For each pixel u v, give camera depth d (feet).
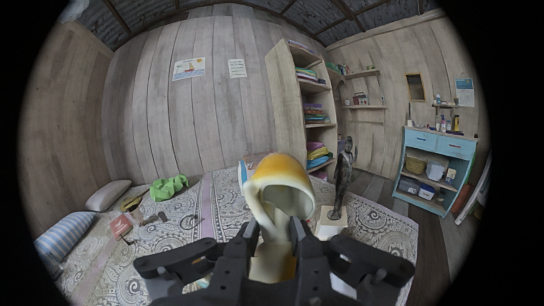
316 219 1.002
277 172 0.331
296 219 0.271
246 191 0.326
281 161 0.381
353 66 3.099
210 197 1.749
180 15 1.329
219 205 1.534
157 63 1.874
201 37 2.150
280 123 3.315
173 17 1.236
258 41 2.853
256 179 0.344
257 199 0.316
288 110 2.816
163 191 1.556
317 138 3.908
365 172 4.165
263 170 0.354
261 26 2.679
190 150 2.908
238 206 1.475
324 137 3.573
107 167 1.594
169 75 2.206
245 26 2.491
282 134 3.347
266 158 0.422
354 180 3.941
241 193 1.678
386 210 0.551
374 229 0.467
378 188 2.619
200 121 2.860
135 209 0.795
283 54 2.205
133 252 0.352
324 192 1.432
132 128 2.038
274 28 2.858
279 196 0.565
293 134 2.864
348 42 2.326
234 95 3.040
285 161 0.385
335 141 3.143
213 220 1.216
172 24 1.401
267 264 0.185
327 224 0.659
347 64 3.381
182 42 1.972
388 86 1.698
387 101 2.090
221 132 3.118
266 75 3.244
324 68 2.577
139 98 1.937
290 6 1.783
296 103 2.460
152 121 2.317
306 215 0.434
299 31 3.305
